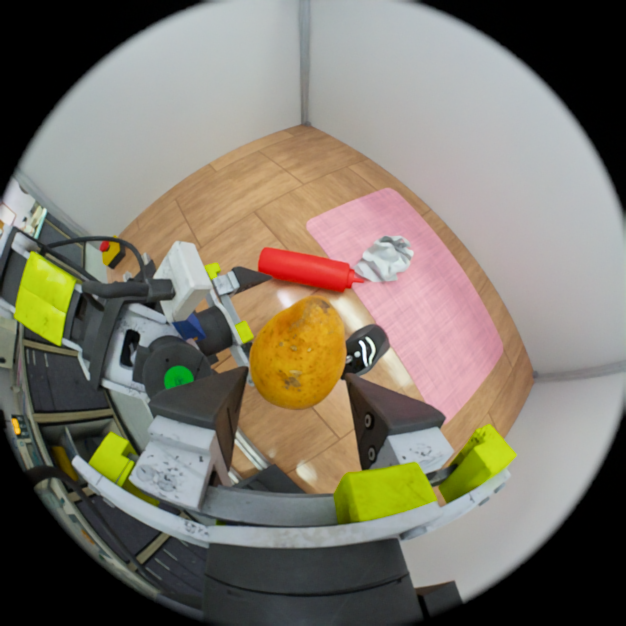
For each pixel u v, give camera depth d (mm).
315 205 448
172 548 366
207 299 246
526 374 351
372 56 173
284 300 393
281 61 256
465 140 228
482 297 403
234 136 466
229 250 418
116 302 109
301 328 71
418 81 178
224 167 490
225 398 68
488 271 405
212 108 323
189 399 60
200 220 440
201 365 138
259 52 195
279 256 354
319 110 462
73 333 97
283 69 291
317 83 353
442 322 385
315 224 432
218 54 149
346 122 440
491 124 144
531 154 113
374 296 395
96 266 1274
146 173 364
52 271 68
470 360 365
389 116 325
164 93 181
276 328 78
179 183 482
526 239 246
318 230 429
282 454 325
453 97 158
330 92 364
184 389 67
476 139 203
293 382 78
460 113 181
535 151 100
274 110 445
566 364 210
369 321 386
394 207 452
